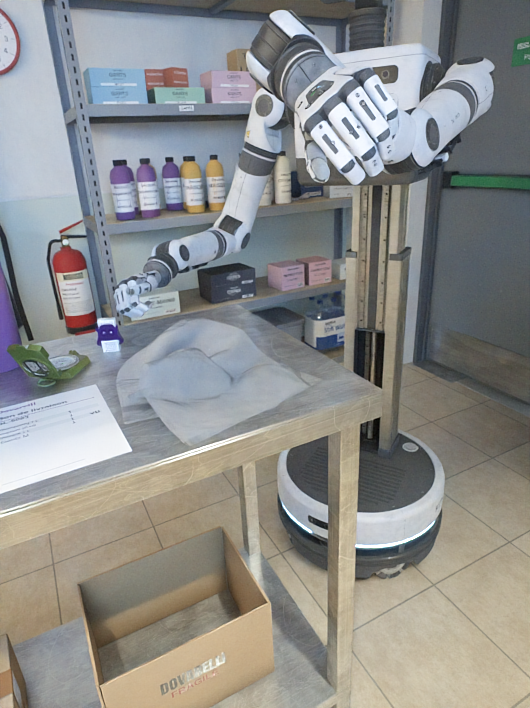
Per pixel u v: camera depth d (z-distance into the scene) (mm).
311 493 1404
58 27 1955
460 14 2144
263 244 2710
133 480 532
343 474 740
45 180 2112
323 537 1377
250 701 938
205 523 1675
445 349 2667
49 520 500
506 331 2294
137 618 1078
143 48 2120
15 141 2014
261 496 1791
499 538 1547
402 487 1409
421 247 2564
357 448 735
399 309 1360
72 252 2125
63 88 2016
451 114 807
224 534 1091
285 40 513
